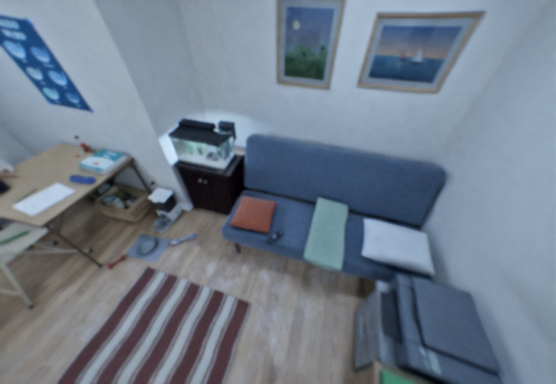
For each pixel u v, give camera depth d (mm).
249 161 2137
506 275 1156
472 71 1613
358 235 1877
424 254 1581
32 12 1447
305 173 2025
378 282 1419
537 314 1001
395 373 1015
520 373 1032
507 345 1099
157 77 1771
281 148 1990
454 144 1831
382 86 1800
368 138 2169
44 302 1898
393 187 1866
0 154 2515
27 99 2043
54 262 2141
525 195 1148
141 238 2325
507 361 1090
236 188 2266
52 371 1596
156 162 2151
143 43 1601
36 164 2062
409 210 1931
